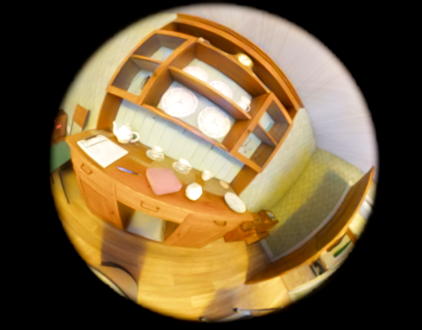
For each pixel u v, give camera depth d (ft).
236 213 1.799
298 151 3.547
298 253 1.649
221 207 1.736
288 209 4.291
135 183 1.009
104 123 1.106
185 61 1.138
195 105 1.816
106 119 1.114
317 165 3.622
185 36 0.536
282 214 4.458
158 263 1.406
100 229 0.924
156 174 1.286
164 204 1.088
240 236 3.543
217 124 2.108
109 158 0.896
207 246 2.998
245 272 2.071
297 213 3.643
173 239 1.923
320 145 3.445
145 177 1.233
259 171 2.247
